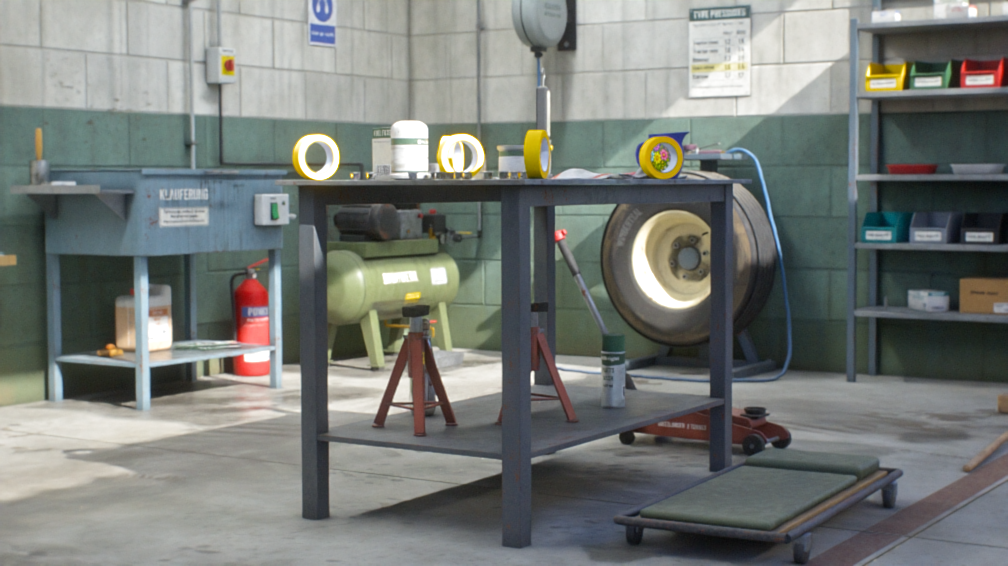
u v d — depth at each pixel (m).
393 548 3.637
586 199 3.851
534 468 4.651
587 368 7.152
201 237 6.053
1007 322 6.264
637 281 6.970
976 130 6.587
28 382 6.080
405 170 3.794
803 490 3.788
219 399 6.149
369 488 4.354
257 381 6.721
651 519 3.539
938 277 6.705
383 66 7.921
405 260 7.302
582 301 7.633
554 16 7.353
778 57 7.036
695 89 7.251
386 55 7.939
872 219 6.686
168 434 5.304
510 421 3.626
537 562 3.498
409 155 3.791
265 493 4.288
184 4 6.729
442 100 8.005
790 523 3.525
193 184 6.008
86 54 6.280
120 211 5.806
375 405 5.983
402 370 4.016
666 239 7.037
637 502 4.151
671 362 7.239
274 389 6.458
